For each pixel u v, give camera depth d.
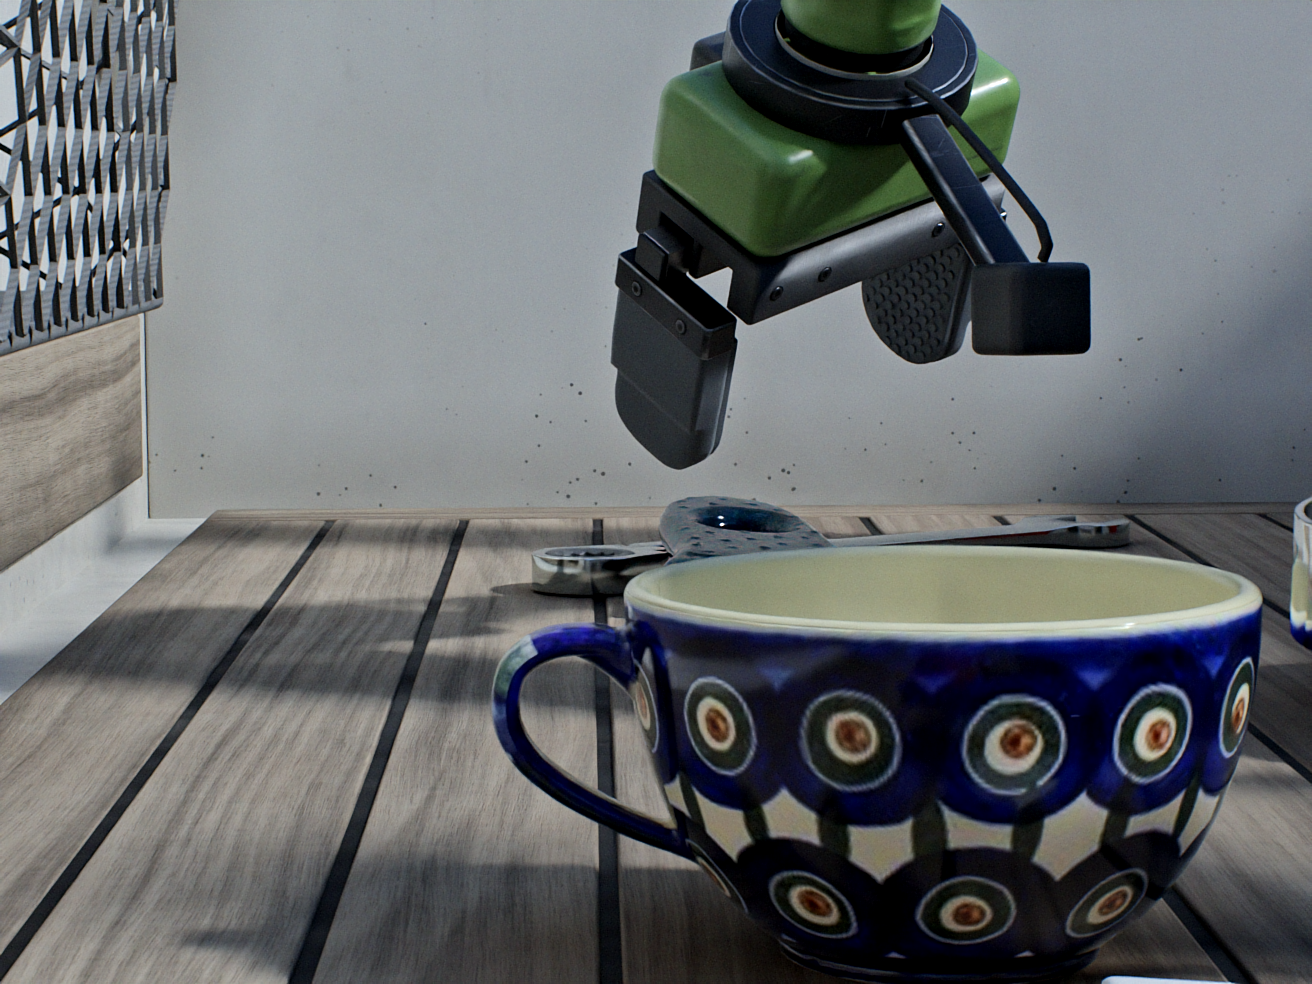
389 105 1.281
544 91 1.281
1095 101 1.284
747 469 1.297
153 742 0.749
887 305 0.963
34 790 0.691
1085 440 1.297
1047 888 0.499
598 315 1.290
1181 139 1.286
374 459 1.295
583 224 1.286
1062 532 1.122
